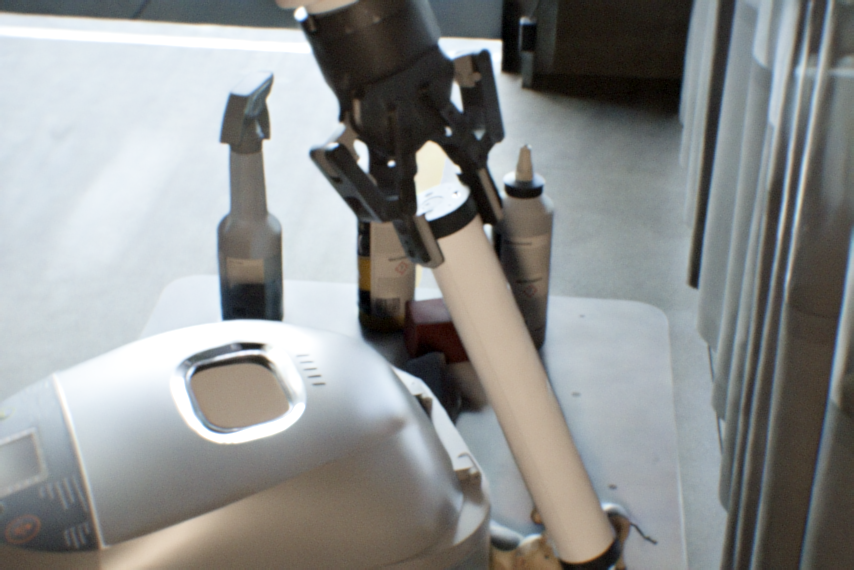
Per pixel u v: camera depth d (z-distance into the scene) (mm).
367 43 909
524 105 4232
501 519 1401
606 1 4328
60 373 1044
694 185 3394
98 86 4295
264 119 1636
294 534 909
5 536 904
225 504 899
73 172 3809
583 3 4338
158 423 957
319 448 931
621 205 3699
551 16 4356
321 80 4367
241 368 1020
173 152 3923
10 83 4299
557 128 4097
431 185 3780
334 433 942
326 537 916
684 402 2959
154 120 4098
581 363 1635
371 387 993
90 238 3508
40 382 1038
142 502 907
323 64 930
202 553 894
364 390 987
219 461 924
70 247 3468
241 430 948
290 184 3772
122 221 3584
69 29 4681
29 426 983
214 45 4588
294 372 992
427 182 3795
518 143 4009
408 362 1560
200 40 4622
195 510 898
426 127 961
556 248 3502
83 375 1029
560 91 4323
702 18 3518
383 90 940
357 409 965
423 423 991
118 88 4286
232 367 1021
